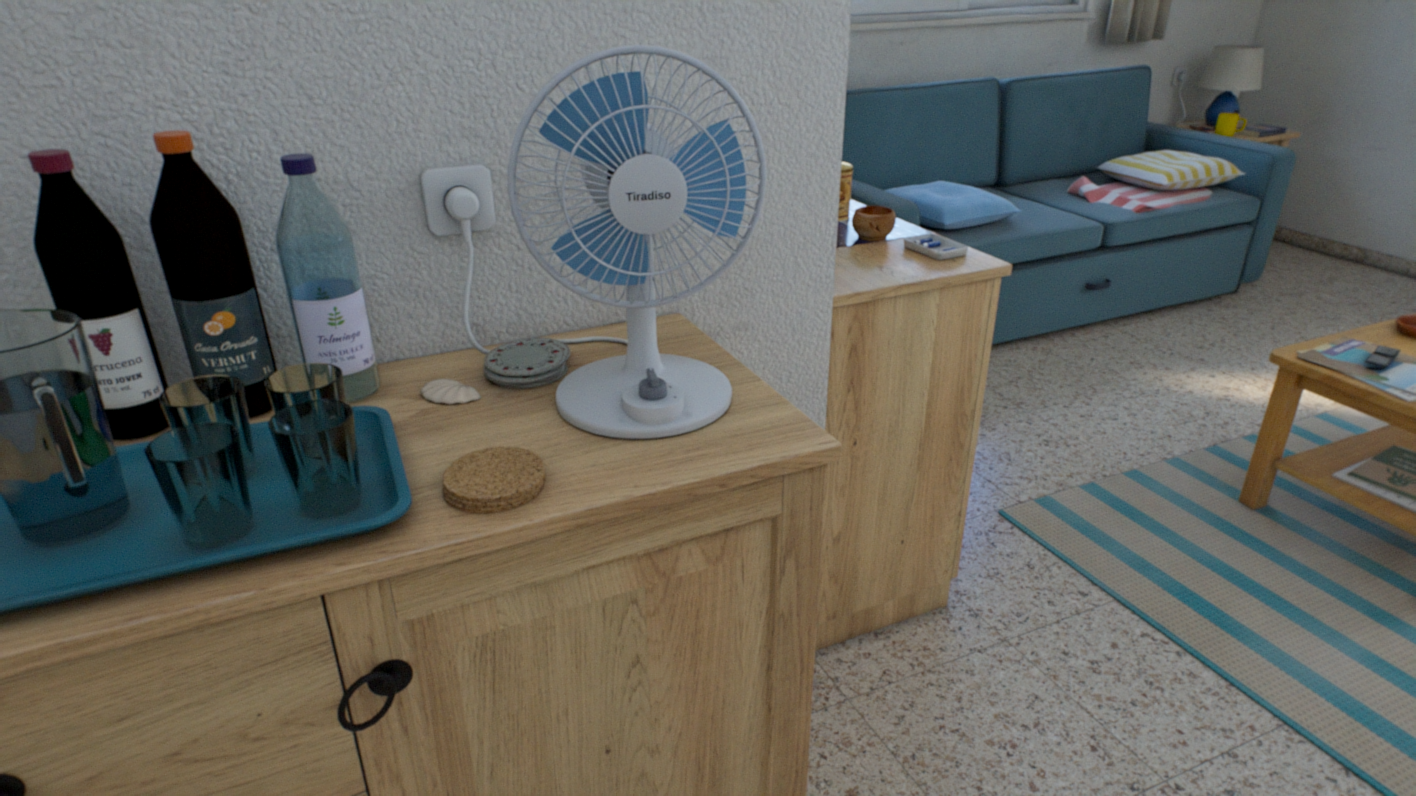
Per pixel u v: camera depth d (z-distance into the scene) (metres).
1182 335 3.480
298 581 0.789
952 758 1.685
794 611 1.094
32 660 0.721
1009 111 3.674
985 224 3.246
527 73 1.130
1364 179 4.149
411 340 1.203
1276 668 1.891
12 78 0.925
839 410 1.688
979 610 2.054
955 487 1.916
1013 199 3.573
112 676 0.765
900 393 1.737
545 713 0.989
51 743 0.767
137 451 0.951
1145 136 4.022
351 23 1.028
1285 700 1.813
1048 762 1.678
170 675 0.786
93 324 0.946
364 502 0.890
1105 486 2.513
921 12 3.659
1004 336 3.317
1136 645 1.955
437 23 1.065
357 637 0.849
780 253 1.396
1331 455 2.369
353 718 0.884
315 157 1.067
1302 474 2.288
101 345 0.957
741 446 0.994
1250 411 2.920
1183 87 4.402
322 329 1.038
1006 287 3.222
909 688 1.841
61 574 0.792
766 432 1.023
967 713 1.782
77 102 0.954
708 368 1.133
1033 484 2.530
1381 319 3.614
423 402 1.091
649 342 1.052
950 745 1.712
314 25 1.014
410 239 1.150
